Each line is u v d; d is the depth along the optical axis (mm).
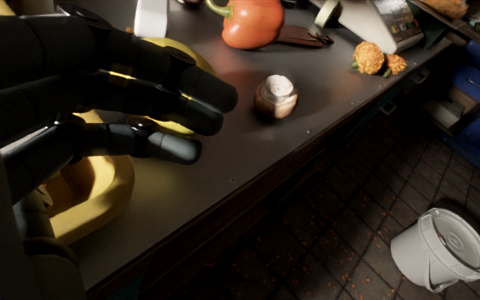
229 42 360
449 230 1231
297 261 1126
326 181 1502
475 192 2021
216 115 122
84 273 150
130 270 163
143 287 420
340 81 435
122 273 159
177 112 119
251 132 278
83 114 163
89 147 106
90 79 97
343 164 1659
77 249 157
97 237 164
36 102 75
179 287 819
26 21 61
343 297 1096
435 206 1726
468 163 2291
